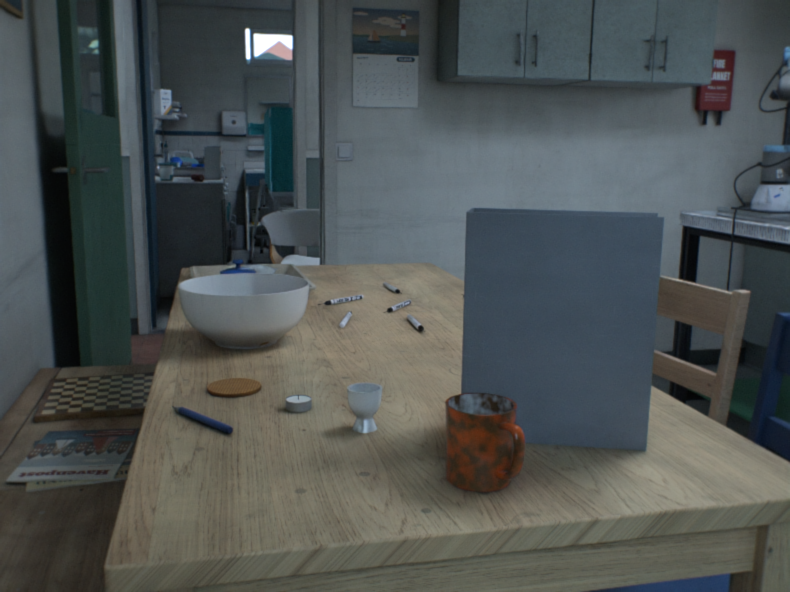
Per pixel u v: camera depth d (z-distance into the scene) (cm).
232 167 870.4
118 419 196.7
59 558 130.9
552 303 99.4
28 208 232.4
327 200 358.1
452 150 367.7
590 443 102.1
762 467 96.5
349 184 359.9
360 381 129.4
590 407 101.2
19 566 128.3
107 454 172.1
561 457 98.8
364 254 367.7
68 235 293.5
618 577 89.6
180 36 833.2
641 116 385.8
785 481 92.5
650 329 98.2
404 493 88.0
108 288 292.6
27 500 151.8
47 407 200.1
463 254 378.6
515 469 85.6
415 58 355.2
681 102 389.1
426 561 79.2
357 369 136.3
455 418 87.9
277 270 233.4
